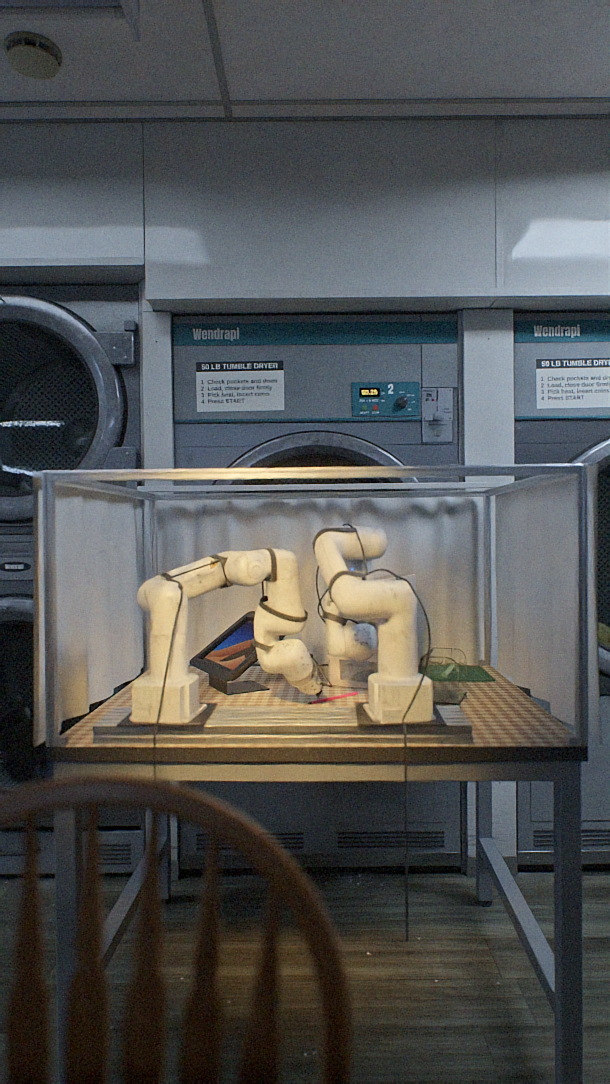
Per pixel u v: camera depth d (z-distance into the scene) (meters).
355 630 1.645
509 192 2.223
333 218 2.222
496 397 2.356
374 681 1.433
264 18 1.776
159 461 2.354
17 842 2.385
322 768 1.404
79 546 1.647
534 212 2.224
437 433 2.354
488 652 2.209
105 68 1.960
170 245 2.221
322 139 2.218
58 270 2.266
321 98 2.106
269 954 0.633
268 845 0.646
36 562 1.412
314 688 1.674
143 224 2.220
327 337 2.364
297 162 2.219
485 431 2.357
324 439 2.327
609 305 2.339
